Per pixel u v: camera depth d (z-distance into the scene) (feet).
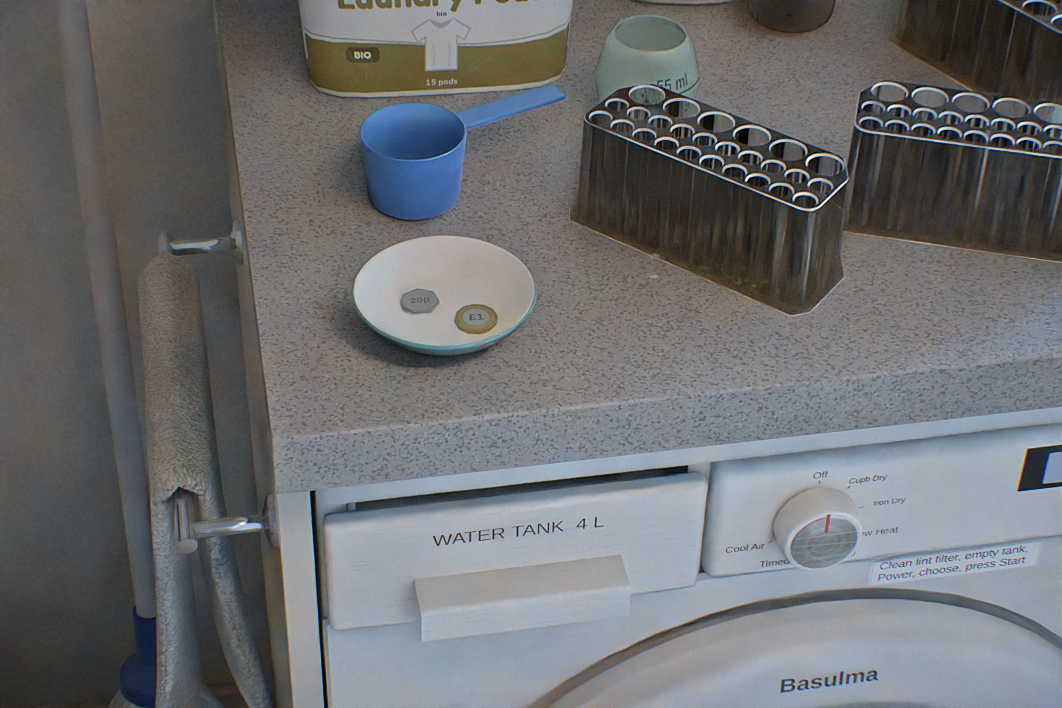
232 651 3.994
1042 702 4.092
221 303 5.615
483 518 3.605
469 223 3.769
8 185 5.245
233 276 5.565
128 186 5.317
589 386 3.407
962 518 3.864
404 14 3.978
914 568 3.967
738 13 4.413
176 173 5.320
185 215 5.408
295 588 3.598
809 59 4.267
